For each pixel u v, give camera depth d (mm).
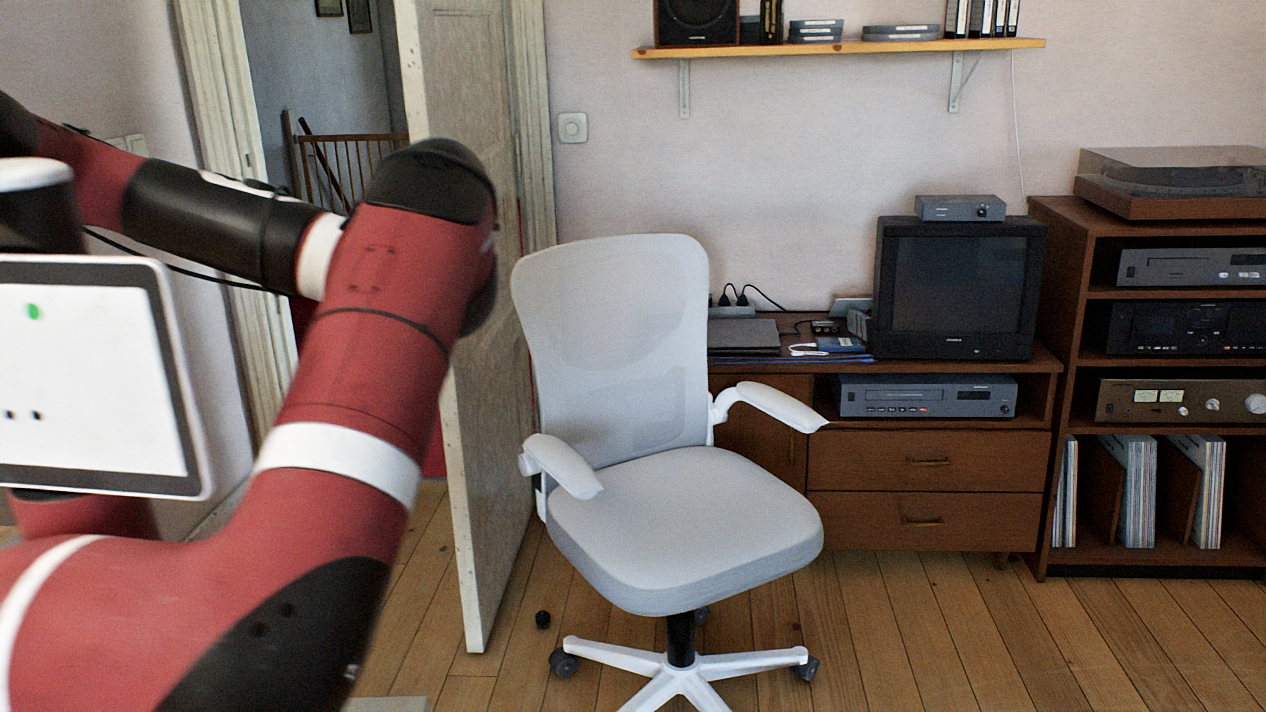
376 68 7426
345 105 6782
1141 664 2119
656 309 2000
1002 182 2521
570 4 2436
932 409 2304
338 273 681
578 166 2585
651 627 2299
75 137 886
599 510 1851
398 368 633
